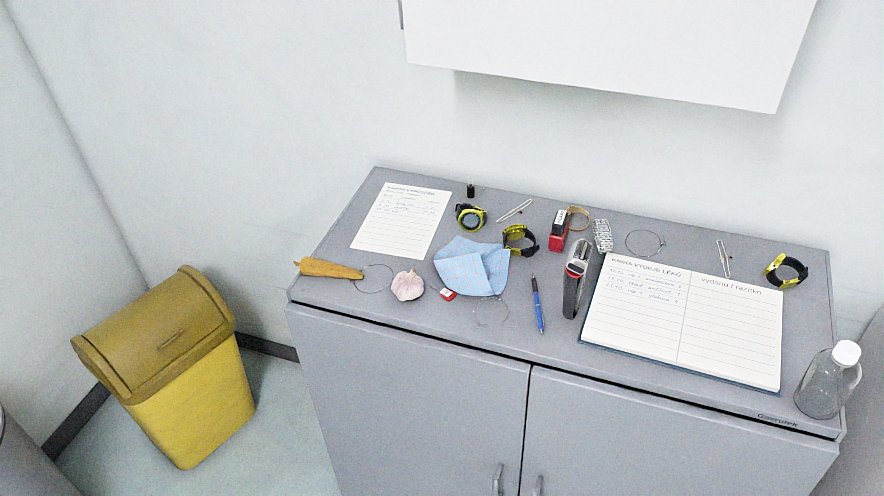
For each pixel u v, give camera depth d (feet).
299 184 5.223
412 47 3.020
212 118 5.054
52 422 6.275
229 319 5.712
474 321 3.638
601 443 3.680
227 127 5.065
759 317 3.527
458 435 4.163
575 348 3.477
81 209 6.077
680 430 3.359
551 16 2.700
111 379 5.088
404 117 4.420
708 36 2.542
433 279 3.885
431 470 4.622
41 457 4.957
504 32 2.817
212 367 5.791
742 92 2.643
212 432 6.237
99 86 5.247
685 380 3.306
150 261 6.789
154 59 4.844
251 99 4.783
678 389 3.270
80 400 6.558
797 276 3.799
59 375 6.237
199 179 5.610
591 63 2.778
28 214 5.558
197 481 6.173
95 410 6.757
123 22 4.703
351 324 3.757
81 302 6.308
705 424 3.259
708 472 3.521
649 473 3.719
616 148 4.027
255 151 5.139
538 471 4.126
